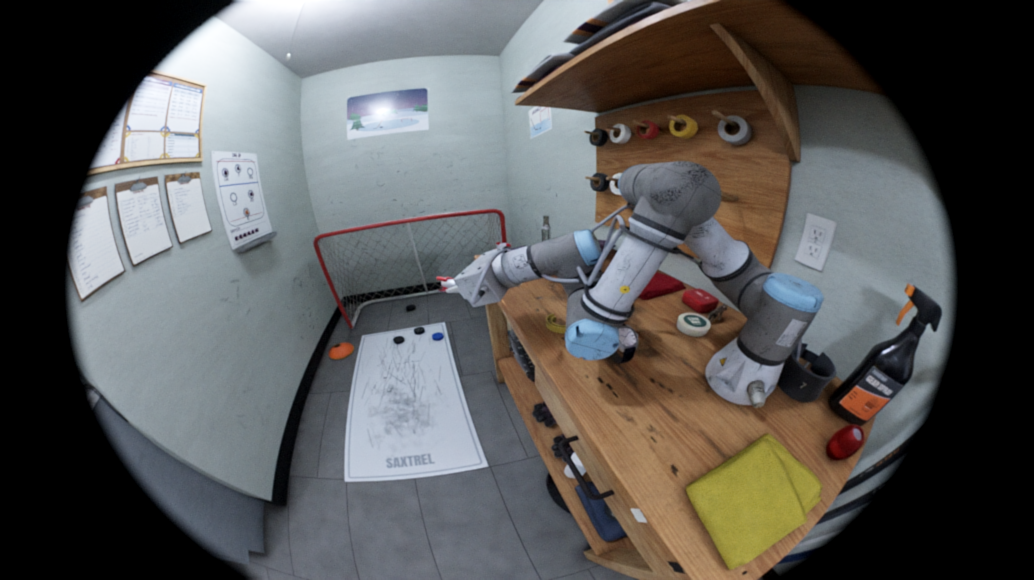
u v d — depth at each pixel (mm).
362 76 1176
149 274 281
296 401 972
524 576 315
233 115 520
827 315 260
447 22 754
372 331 1738
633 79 381
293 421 865
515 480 741
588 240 339
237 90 444
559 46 716
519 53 1057
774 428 194
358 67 1111
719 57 177
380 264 2067
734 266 289
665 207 201
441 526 526
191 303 477
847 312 215
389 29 710
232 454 387
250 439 526
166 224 340
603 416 289
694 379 323
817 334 282
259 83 574
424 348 1551
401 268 2142
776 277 225
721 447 201
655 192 198
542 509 606
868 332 164
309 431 872
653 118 525
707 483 147
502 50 1242
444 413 1074
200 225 523
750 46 104
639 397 311
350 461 758
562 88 498
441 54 1220
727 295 329
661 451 222
